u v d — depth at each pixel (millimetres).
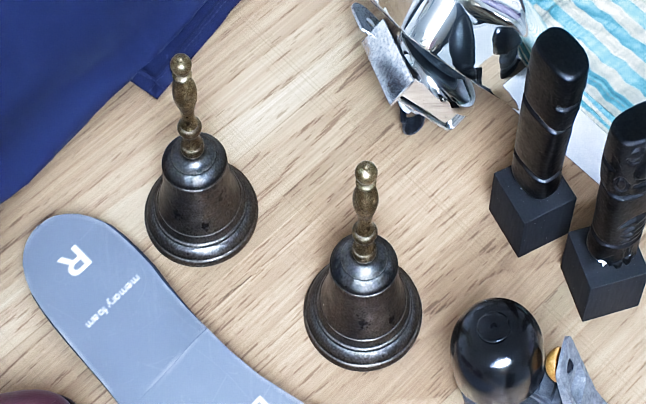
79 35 659
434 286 595
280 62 654
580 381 543
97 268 591
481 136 632
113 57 643
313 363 579
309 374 576
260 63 654
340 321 569
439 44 572
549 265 599
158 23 652
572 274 584
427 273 598
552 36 521
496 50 584
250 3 672
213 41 661
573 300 591
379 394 571
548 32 522
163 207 598
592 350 580
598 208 543
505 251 603
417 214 613
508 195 587
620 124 504
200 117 640
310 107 642
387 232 609
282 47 659
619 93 637
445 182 621
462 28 572
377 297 554
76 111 630
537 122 545
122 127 638
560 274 597
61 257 595
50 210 617
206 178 576
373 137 633
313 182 622
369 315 562
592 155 626
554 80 519
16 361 581
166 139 634
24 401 534
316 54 656
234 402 559
